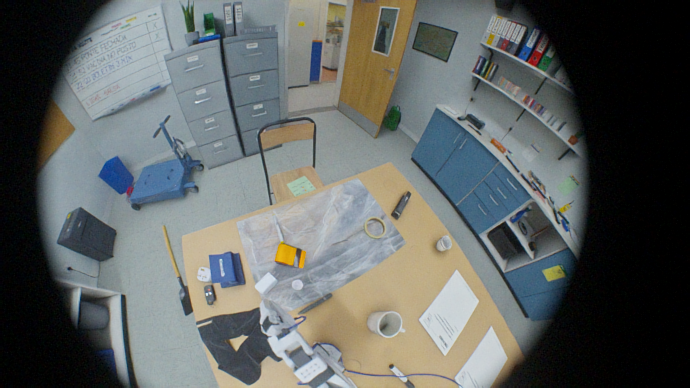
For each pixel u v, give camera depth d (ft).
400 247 1.876
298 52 9.132
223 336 1.085
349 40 5.947
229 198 5.044
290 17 6.978
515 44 1.667
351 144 7.173
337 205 2.240
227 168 5.852
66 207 1.836
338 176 5.929
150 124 4.695
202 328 1.098
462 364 0.784
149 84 3.648
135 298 2.441
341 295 1.516
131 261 3.065
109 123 3.408
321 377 0.534
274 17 4.207
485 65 2.916
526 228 2.879
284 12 4.154
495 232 3.708
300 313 1.348
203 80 3.408
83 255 2.054
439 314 1.268
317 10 7.441
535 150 2.537
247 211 4.815
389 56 4.840
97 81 2.222
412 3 2.865
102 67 2.093
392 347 1.101
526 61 1.719
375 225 2.073
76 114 2.197
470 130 3.704
